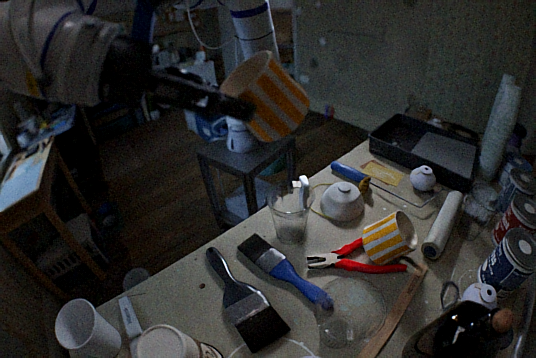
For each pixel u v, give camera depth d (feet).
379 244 1.320
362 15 6.633
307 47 9.082
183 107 0.647
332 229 1.746
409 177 2.172
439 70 5.632
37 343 1.885
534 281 0.925
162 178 6.908
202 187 6.447
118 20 8.923
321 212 1.899
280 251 1.620
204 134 8.543
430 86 6.100
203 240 4.948
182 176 6.927
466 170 1.922
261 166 3.712
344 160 2.478
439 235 1.384
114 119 9.828
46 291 3.056
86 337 0.964
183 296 1.345
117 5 1.107
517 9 2.896
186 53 11.733
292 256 1.579
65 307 0.889
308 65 9.520
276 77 0.815
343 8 6.992
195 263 1.558
